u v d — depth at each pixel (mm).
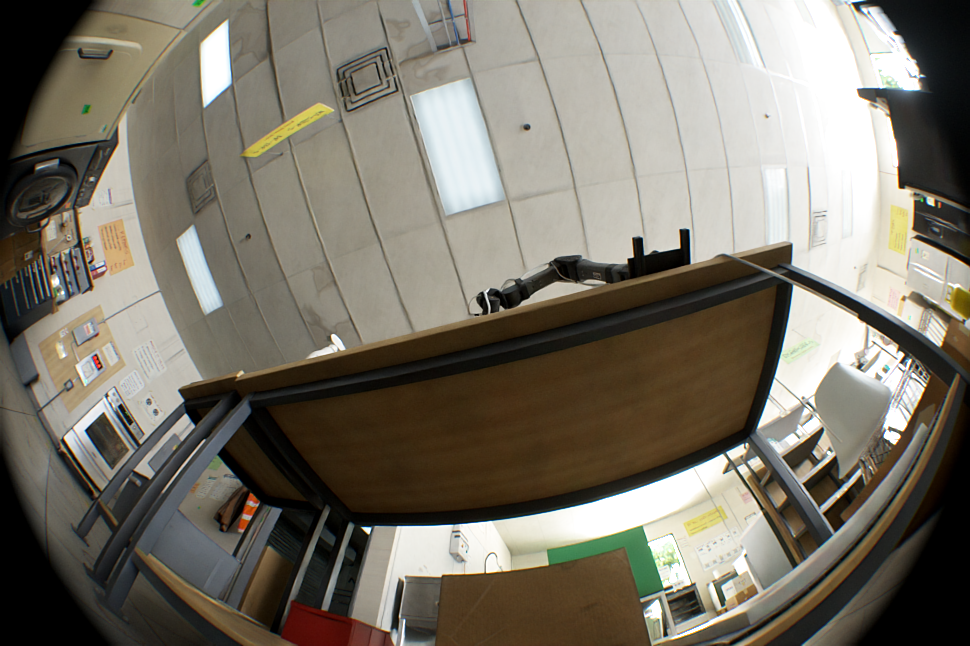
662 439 791
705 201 2310
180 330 3005
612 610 327
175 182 2158
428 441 783
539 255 2599
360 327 2908
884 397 386
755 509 3685
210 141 2027
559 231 2508
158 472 395
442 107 2097
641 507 4374
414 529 2024
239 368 3205
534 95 2036
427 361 653
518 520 4368
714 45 1575
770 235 2381
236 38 1525
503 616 377
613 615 317
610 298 608
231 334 2992
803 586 85
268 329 2942
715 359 672
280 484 1023
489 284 2713
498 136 2194
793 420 1666
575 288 2715
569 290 2724
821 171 1907
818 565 91
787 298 541
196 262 2605
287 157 2207
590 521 4476
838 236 2221
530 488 872
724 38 1499
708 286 589
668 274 588
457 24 1751
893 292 1827
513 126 2156
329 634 353
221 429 563
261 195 2339
